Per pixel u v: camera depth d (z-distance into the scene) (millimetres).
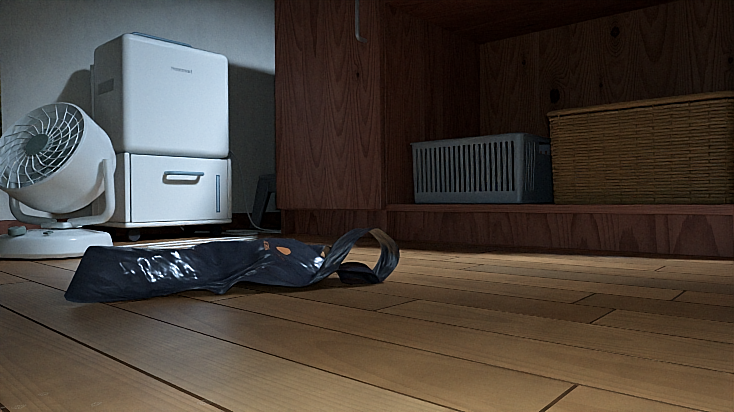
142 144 1360
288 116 1568
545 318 459
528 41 1600
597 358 343
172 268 640
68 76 1478
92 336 409
